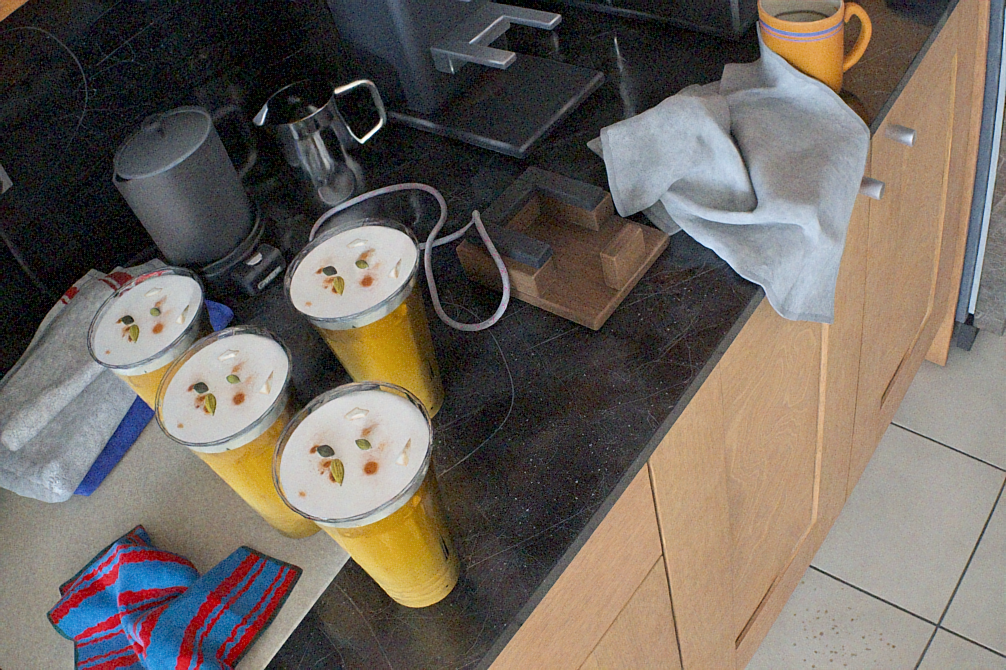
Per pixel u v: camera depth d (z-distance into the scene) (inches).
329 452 21.81
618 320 30.26
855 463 55.78
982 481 62.24
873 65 36.43
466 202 35.65
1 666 26.05
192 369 24.53
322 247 26.86
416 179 37.25
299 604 25.71
